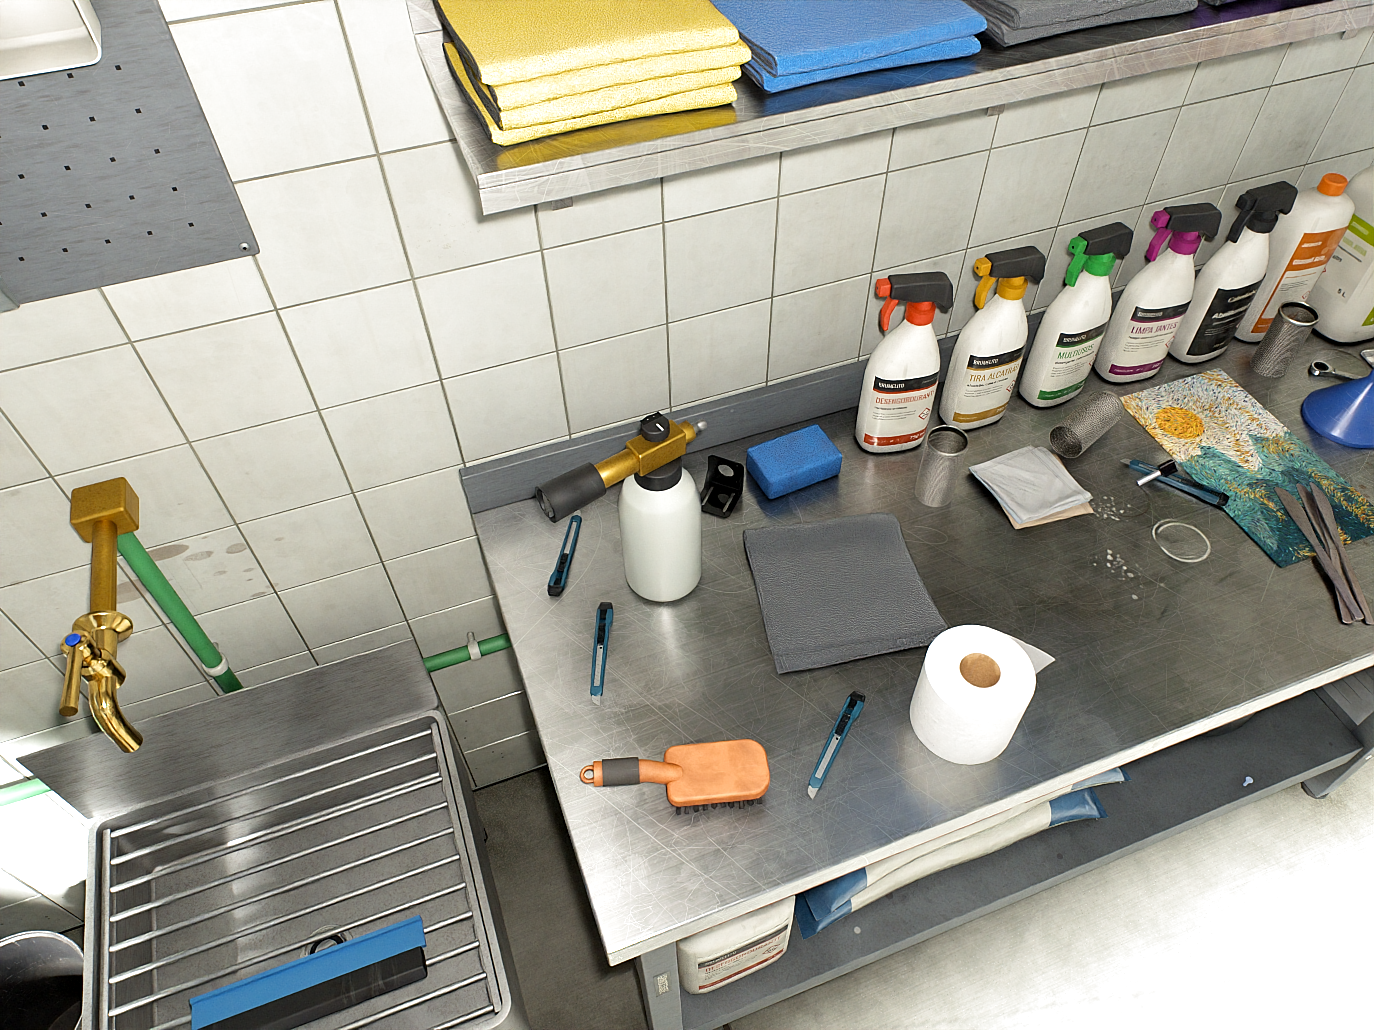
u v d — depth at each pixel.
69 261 0.922
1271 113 1.382
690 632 1.132
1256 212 1.275
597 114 0.770
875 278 1.339
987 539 1.215
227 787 1.509
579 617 1.149
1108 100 1.258
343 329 1.100
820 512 1.249
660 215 1.141
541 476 1.250
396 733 1.568
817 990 1.712
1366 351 1.427
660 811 0.991
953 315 1.451
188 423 1.116
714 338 1.313
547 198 0.770
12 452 1.064
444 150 0.992
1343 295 1.401
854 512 1.248
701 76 0.773
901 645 1.105
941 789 1.002
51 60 0.761
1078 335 1.267
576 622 1.144
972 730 0.964
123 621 1.015
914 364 1.198
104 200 0.894
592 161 0.761
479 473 1.208
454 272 1.098
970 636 1.004
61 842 1.606
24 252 0.902
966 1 0.896
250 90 0.887
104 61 0.815
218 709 1.378
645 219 1.137
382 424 1.217
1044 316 1.288
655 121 0.785
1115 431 1.335
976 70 0.834
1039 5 0.839
